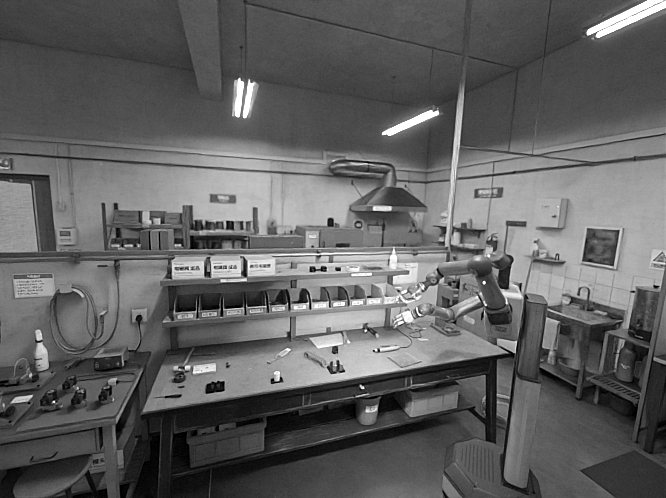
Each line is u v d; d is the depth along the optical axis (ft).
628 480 6.855
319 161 17.108
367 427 7.163
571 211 11.392
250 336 7.629
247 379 5.816
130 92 13.945
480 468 6.065
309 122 16.750
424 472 6.907
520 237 13.393
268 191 16.566
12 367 5.979
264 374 6.007
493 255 5.687
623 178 9.885
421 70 13.897
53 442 4.521
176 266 6.017
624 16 5.790
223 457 6.086
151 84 14.161
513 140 13.654
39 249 8.805
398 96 17.166
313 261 7.886
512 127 13.693
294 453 7.322
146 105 14.214
